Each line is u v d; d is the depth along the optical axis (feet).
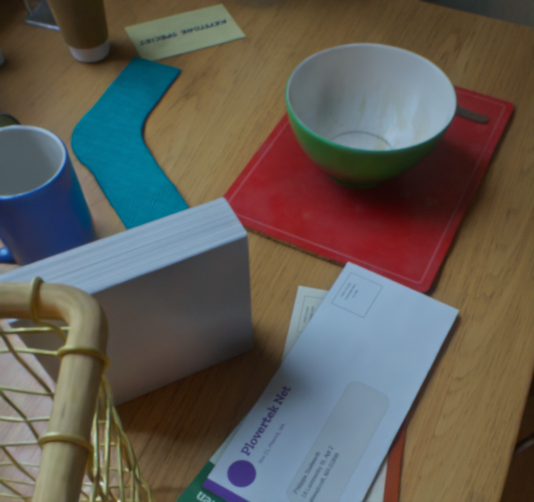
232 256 1.001
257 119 1.729
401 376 1.289
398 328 1.348
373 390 1.271
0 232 1.250
